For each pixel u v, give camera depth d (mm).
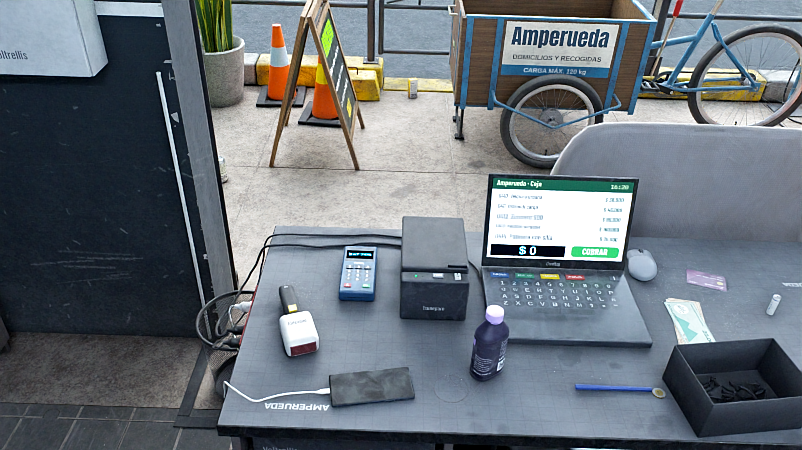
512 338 1305
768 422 1137
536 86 3067
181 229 2021
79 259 2099
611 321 1350
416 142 3537
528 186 1417
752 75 3511
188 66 1837
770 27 3297
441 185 3179
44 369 2159
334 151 3430
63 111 1794
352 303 1402
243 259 2666
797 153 1640
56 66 1606
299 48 3109
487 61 3103
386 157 3392
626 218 1439
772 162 1649
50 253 2087
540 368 1263
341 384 1205
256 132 3585
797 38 3328
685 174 1658
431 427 1144
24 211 1993
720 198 1703
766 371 1243
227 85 3754
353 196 3078
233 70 3722
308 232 1610
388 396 1185
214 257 2164
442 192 3127
